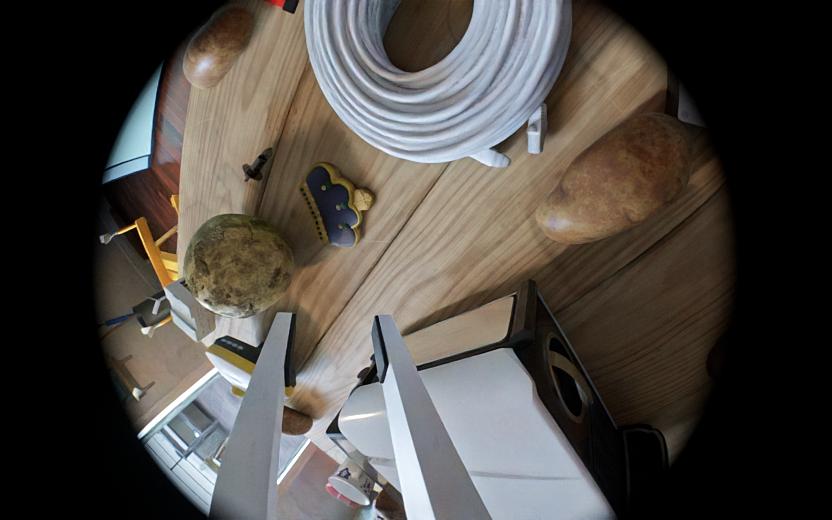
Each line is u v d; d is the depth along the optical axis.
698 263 0.183
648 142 0.135
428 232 0.262
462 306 0.285
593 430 0.212
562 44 0.126
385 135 0.180
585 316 0.239
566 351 0.231
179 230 0.442
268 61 0.244
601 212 0.154
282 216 0.327
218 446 4.103
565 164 0.194
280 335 0.115
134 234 2.298
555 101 0.179
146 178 1.789
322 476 2.124
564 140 0.187
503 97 0.142
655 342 0.222
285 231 0.336
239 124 0.291
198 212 0.395
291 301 0.395
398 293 0.310
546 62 0.126
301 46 0.226
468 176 0.225
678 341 0.213
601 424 0.237
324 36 0.162
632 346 0.233
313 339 0.417
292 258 0.313
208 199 0.371
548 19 0.118
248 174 0.288
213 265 0.248
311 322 0.399
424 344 0.247
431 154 0.171
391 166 0.247
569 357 0.231
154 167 1.684
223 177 0.338
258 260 0.266
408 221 0.267
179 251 0.474
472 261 0.258
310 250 0.334
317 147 0.266
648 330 0.221
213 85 0.259
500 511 0.233
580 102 0.173
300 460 2.104
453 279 0.274
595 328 0.240
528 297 0.195
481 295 0.270
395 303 0.319
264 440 0.074
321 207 0.287
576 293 0.233
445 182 0.234
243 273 0.257
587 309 0.235
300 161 0.281
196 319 0.463
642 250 0.197
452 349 0.210
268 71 0.249
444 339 0.232
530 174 0.207
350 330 0.372
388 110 0.169
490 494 0.223
